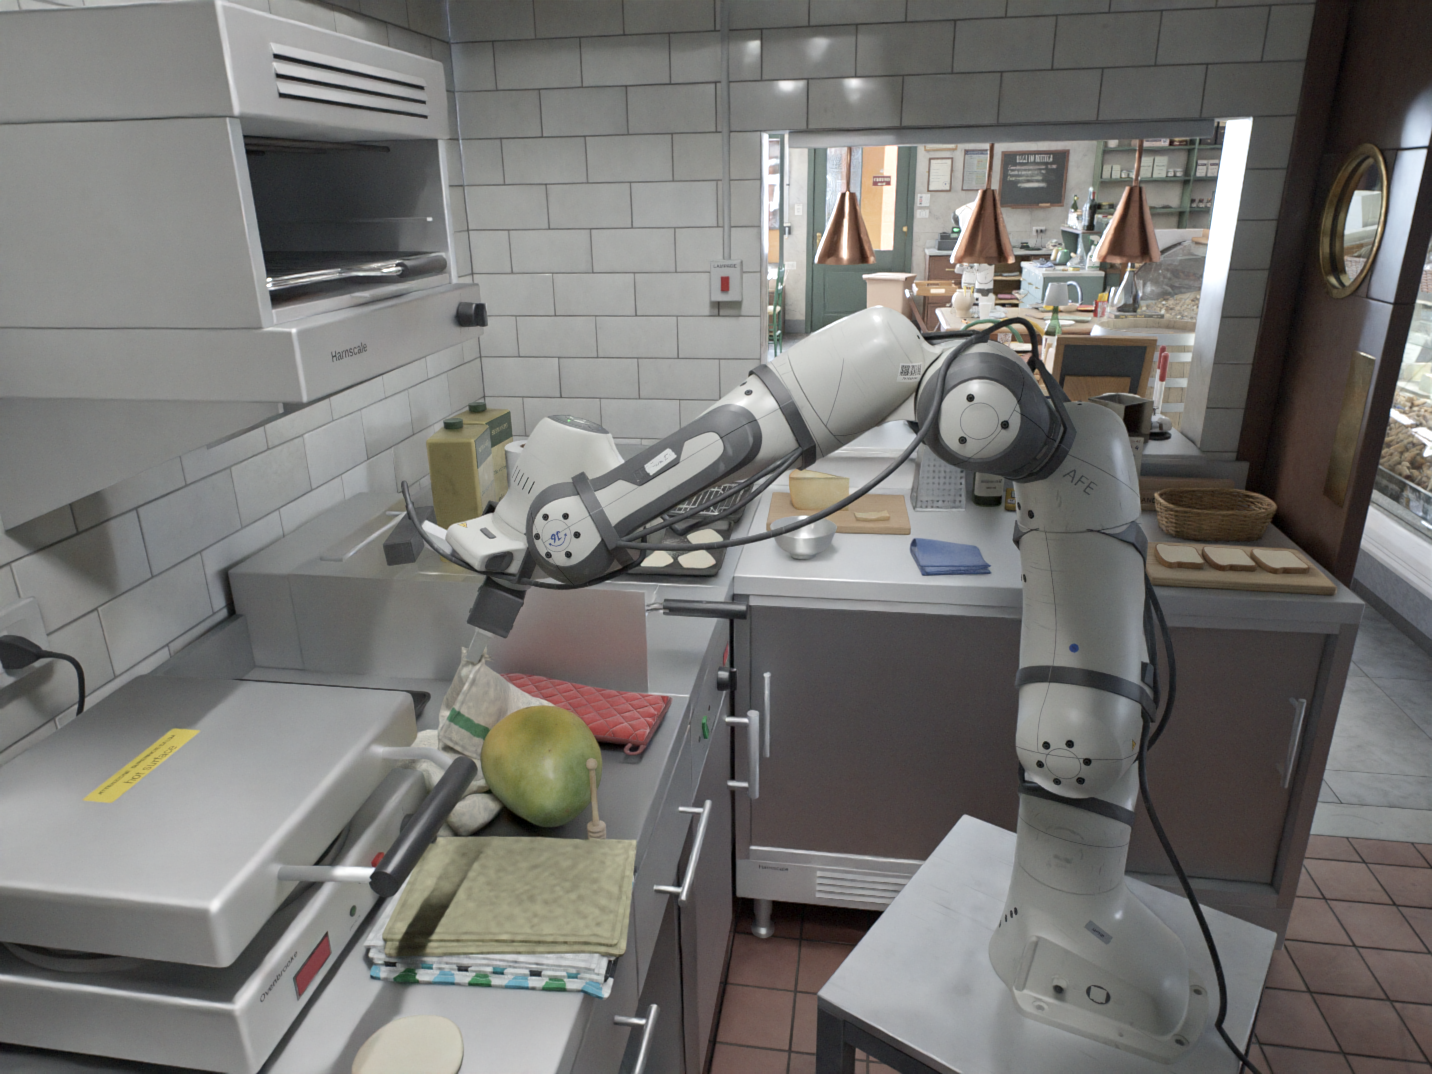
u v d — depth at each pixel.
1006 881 1.202
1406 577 3.265
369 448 1.862
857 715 1.868
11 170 0.871
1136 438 2.097
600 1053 0.938
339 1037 0.828
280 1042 0.825
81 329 0.915
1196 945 1.096
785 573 1.802
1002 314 6.208
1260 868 1.869
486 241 2.281
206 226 0.859
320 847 0.849
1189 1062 0.951
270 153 1.264
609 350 2.323
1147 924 1.001
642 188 2.181
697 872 1.508
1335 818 2.512
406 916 0.932
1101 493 0.853
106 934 0.737
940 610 1.762
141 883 0.739
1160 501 1.952
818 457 0.935
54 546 1.142
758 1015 1.949
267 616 1.447
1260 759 1.792
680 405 2.341
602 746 1.254
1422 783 2.649
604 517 0.904
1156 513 2.086
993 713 1.820
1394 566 3.332
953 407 0.809
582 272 2.270
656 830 1.171
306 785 0.857
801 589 1.788
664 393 2.336
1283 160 1.958
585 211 2.220
